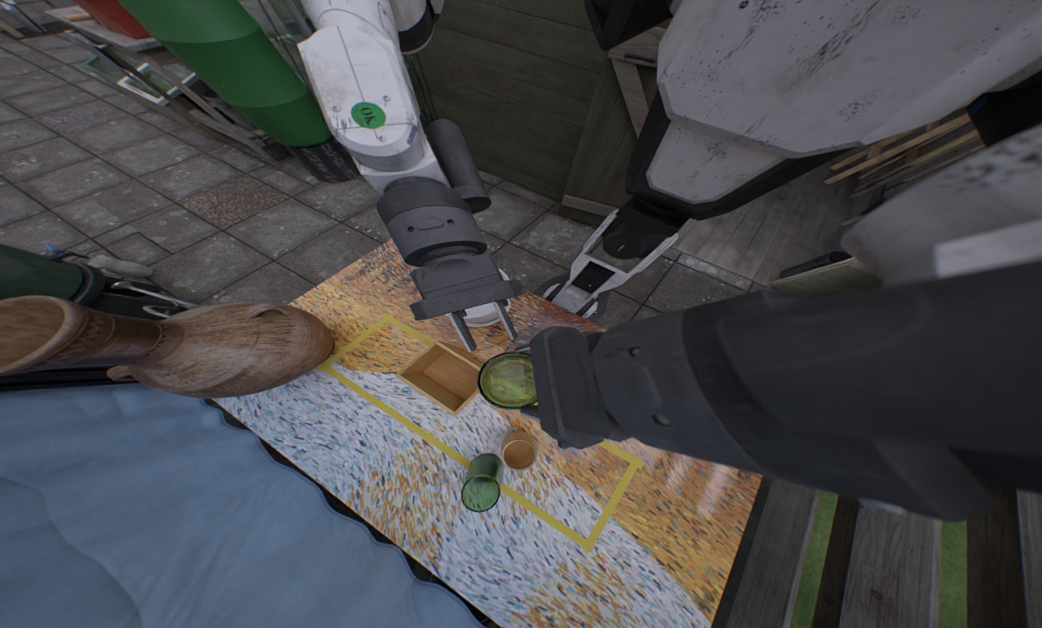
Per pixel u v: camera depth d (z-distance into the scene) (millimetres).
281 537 350
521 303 636
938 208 50
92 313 254
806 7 149
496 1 938
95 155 1775
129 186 1642
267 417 491
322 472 455
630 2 212
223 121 1437
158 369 318
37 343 261
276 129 1334
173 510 313
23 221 1473
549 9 884
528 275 1478
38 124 1884
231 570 291
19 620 196
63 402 358
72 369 378
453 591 739
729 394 58
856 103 172
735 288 1512
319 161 1579
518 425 507
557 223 1686
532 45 1007
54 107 1991
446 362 553
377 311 606
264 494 384
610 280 549
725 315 69
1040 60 151
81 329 239
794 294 68
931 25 135
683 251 1622
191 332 331
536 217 1701
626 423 87
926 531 655
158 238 1466
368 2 162
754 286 1527
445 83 1371
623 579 410
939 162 1536
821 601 758
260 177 1743
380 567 370
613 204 1425
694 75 201
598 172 1247
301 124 1348
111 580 236
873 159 1770
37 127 1868
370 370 542
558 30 924
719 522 451
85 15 1124
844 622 652
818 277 1303
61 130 1867
